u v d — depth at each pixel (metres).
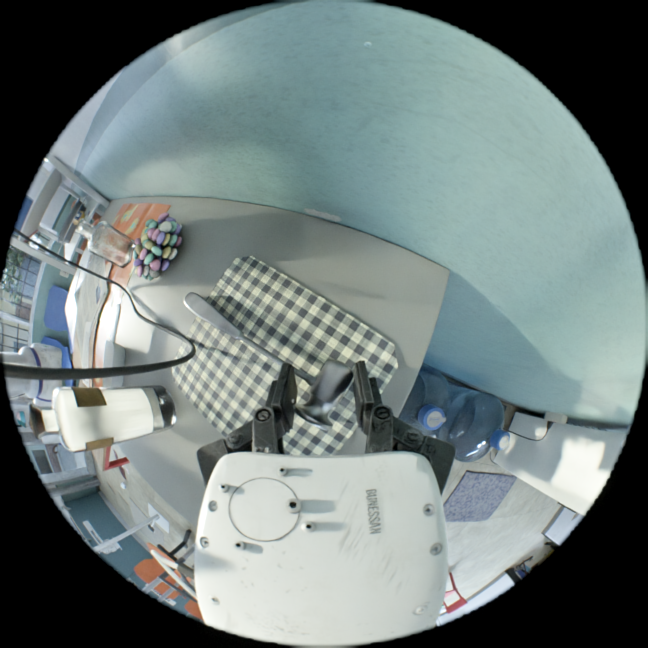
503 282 0.135
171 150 0.124
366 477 0.062
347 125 0.079
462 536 0.597
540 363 0.203
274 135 0.101
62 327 0.712
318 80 0.050
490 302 0.174
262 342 0.172
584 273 0.051
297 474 0.065
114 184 0.221
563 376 0.172
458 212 0.105
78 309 0.238
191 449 0.162
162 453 0.163
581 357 0.104
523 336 0.182
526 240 0.081
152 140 0.101
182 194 0.231
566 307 0.089
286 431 0.114
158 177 0.186
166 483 0.155
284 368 0.133
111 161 0.126
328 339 0.167
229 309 0.182
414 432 0.088
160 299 0.199
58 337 0.693
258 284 0.183
